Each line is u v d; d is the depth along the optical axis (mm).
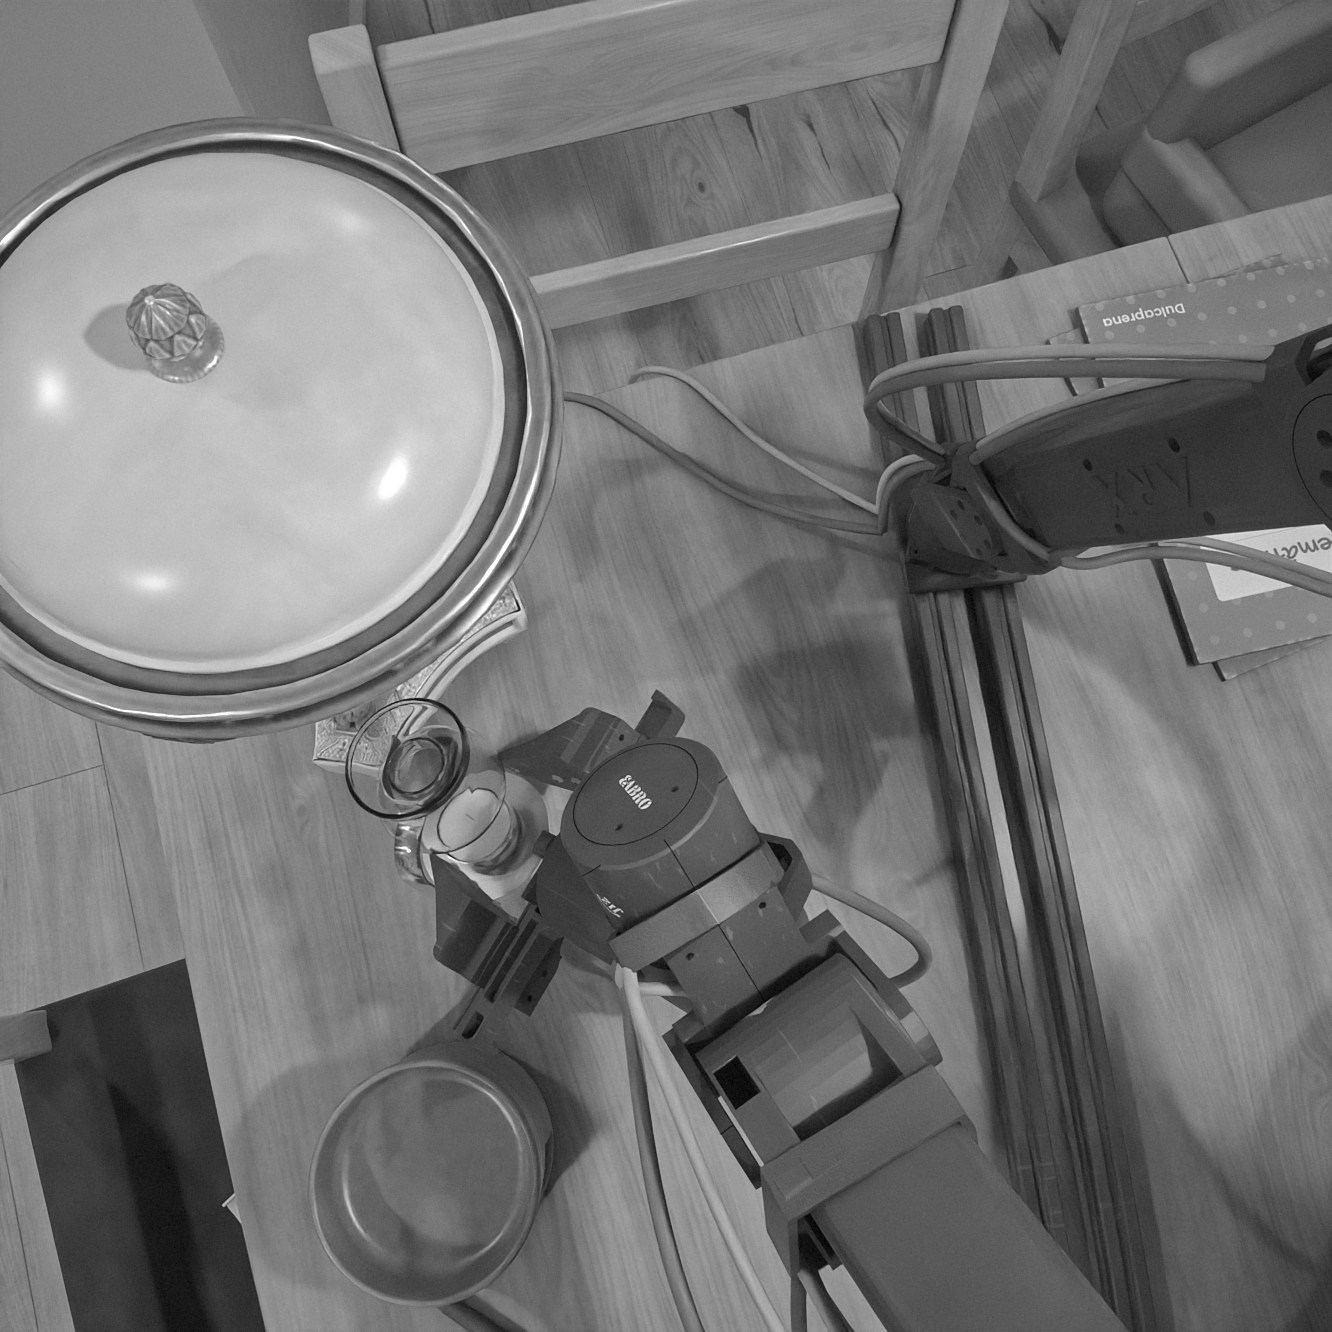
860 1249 345
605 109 720
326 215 391
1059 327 772
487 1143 582
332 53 640
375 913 682
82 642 384
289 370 369
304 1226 644
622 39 676
